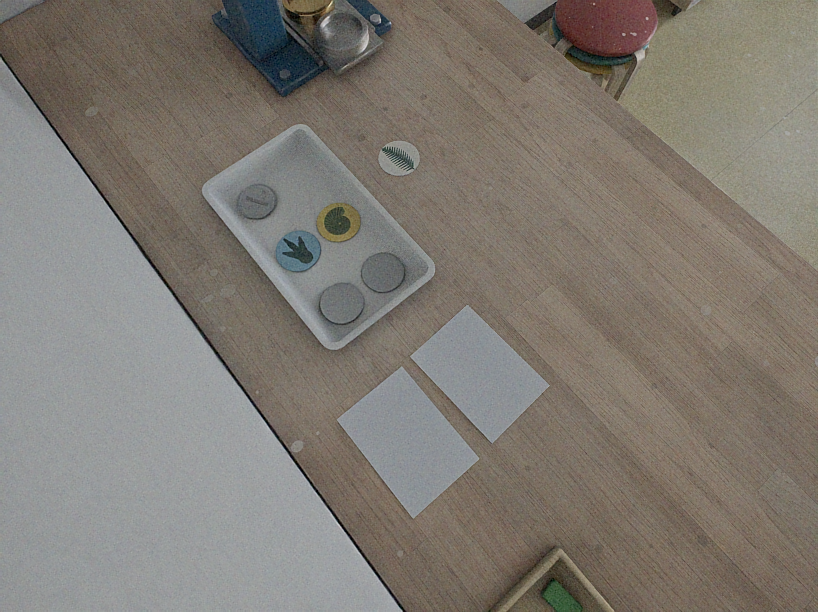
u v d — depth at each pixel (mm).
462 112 784
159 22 842
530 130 774
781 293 687
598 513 596
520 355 658
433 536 587
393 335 666
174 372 408
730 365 654
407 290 655
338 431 625
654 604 565
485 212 727
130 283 495
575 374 650
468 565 577
